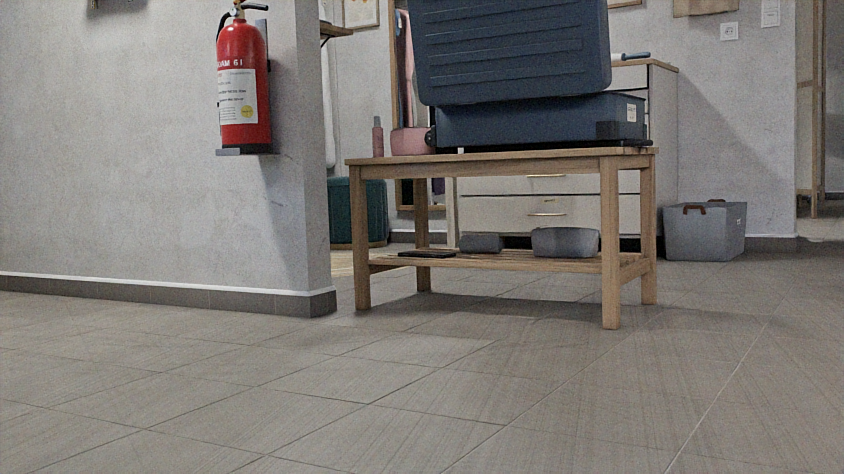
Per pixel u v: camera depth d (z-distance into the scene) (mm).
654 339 2007
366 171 2521
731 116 3733
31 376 1866
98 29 2871
